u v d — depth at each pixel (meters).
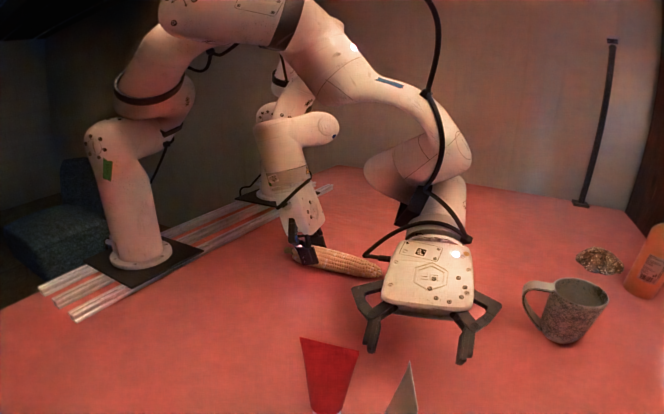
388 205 1.047
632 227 0.932
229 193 2.318
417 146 0.414
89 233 1.773
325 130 0.618
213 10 0.323
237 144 2.119
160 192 2.689
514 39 1.240
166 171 2.549
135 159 0.533
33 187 3.315
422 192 0.439
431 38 1.391
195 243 0.759
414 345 0.471
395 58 1.501
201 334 0.473
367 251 0.442
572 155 1.326
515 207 1.074
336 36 0.387
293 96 0.689
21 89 2.836
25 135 3.062
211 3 0.320
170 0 0.324
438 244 0.413
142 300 0.539
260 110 0.884
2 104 2.693
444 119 0.394
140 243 0.588
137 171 0.543
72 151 3.239
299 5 0.315
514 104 1.358
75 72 2.713
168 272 0.624
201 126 2.199
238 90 1.955
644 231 0.987
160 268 0.601
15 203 3.142
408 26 1.409
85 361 0.385
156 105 0.488
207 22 0.332
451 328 0.508
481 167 1.536
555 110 1.288
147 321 0.488
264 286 0.609
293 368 0.422
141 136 0.537
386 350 0.461
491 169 1.518
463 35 1.326
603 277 0.644
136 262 0.597
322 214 0.685
